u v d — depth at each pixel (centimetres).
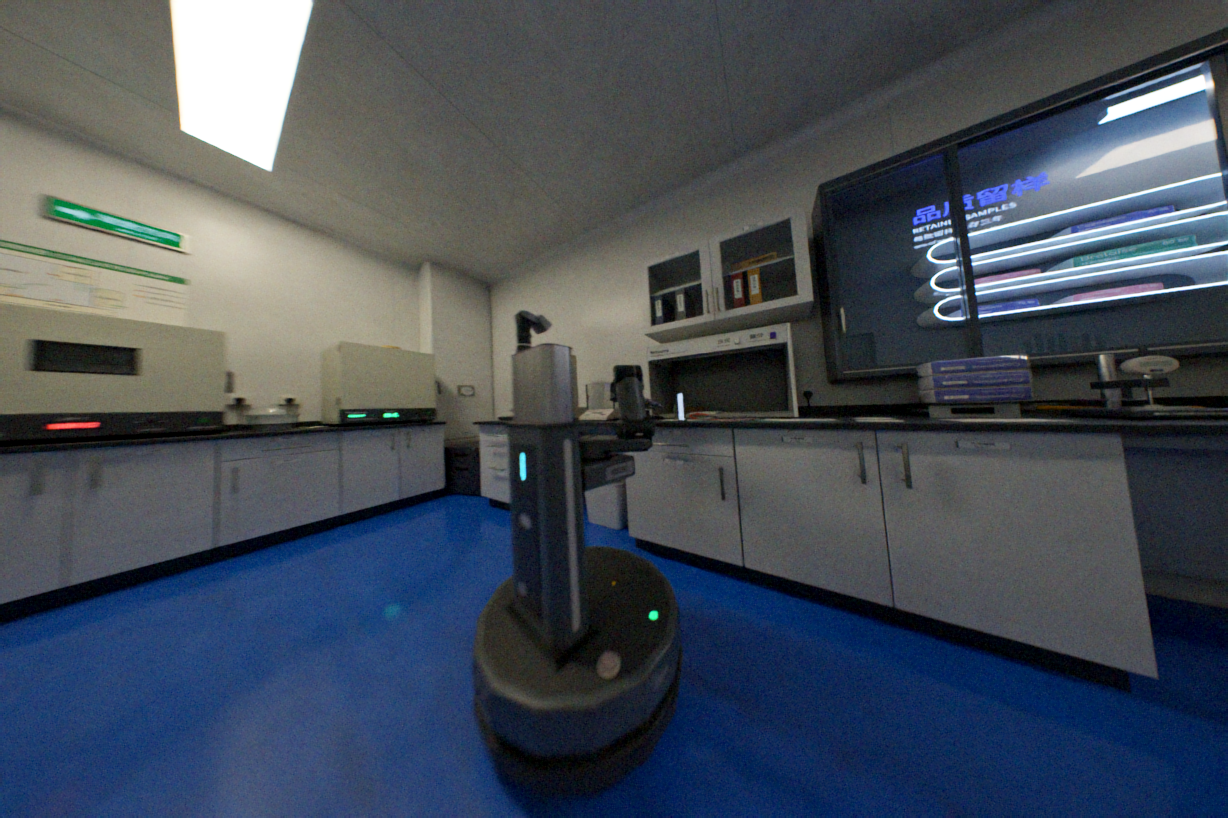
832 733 53.3
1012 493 63.9
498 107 124.4
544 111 126.7
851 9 96.9
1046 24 100.8
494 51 105.1
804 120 134.6
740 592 93.9
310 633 82.2
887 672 64.8
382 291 232.9
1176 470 82.0
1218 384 83.1
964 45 107.9
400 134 135.0
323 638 80.2
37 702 64.3
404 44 102.2
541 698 45.6
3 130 118.4
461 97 120.0
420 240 218.0
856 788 45.6
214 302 160.8
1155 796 43.6
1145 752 49.0
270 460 138.2
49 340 98.8
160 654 76.5
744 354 152.6
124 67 106.2
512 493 65.5
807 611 84.4
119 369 131.9
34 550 93.1
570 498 56.6
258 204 175.8
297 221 191.4
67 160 129.0
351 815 44.4
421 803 45.5
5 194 117.8
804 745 51.6
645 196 180.0
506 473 171.1
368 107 122.7
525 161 151.9
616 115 129.5
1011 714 55.5
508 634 58.9
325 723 57.9
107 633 84.8
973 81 110.5
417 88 116.2
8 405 92.7
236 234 169.5
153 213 146.6
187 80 110.4
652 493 115.2
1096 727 52.9
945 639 73.1
